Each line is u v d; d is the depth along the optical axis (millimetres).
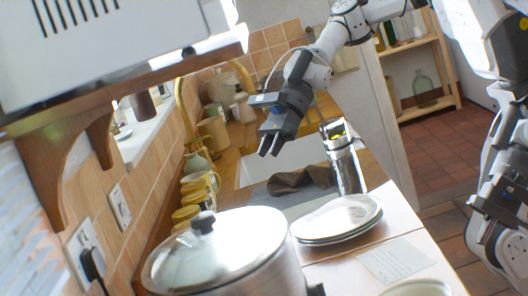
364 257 1208
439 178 3801
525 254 1600
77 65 884
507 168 1262
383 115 3317
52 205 978
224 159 2313
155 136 1937
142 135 1810
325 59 1770
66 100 910
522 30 1461
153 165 1796
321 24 3128
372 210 1338
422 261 1113
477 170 3706
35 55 880
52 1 861
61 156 958
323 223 1381
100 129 1315
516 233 1585
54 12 865
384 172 1621
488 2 1418
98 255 1056
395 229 1280
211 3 864
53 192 973
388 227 1300
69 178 1136
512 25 1447
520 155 1258
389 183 1536
